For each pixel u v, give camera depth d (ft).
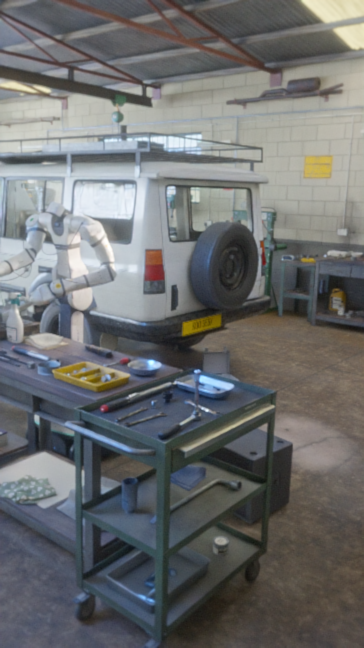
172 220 31.988
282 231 27.719
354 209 25.305
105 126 33.959
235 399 7.745
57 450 11.940
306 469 11.888
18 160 19.503
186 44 21.688
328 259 23.982
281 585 8.365
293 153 26.738
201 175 15.126
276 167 27.402
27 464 10.672
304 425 14.151
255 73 27.359
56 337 10.260
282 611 7.853
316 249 26.739
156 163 14.682
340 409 15.279
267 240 26.587
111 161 19.518
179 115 30.566
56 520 8.902
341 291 25.483
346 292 26.130
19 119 38.041
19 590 8.136
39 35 25.398
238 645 7.252
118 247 14.815
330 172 25.732
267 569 8.707
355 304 25.946
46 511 9.143
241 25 22.727
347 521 10.044
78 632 7.398
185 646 7.213
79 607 7.454
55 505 9.320
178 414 7.171
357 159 24.889
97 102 34.270
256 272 16.502
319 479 11.488
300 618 7.737
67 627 7.477
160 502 6.307
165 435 6.419
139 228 14.331
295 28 22.258
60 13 23.877
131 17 23.293
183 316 15.247
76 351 9.760
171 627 6.803
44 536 9.389
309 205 26.626
